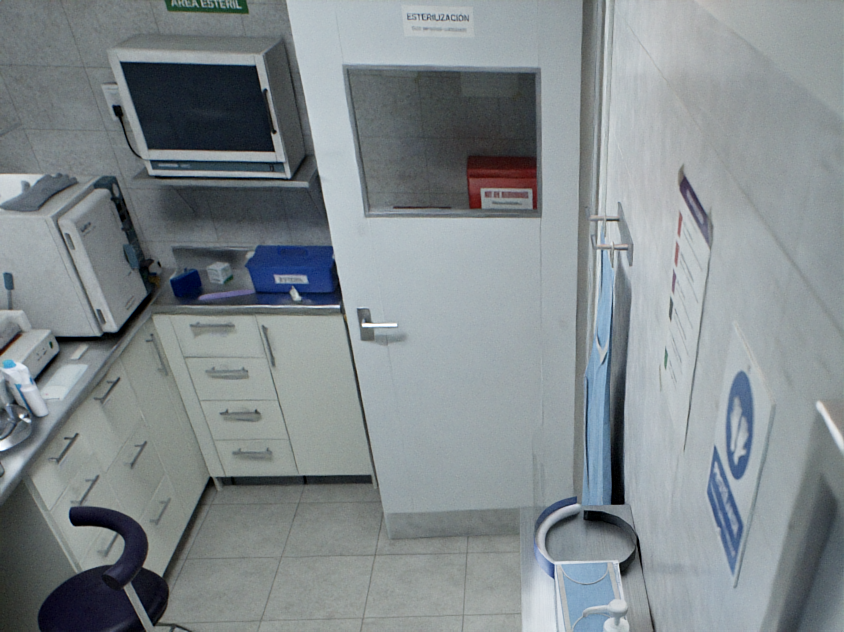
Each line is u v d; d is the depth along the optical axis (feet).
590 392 6.509
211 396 11.033
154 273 10.049
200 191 10.339
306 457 11.837
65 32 9.084
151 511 10.060
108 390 8.917
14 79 9.354
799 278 1.875
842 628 1.679
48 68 9.306
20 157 9.915
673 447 3.544
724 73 2.491
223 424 11.349
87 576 7.989
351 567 11.019
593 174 8.470
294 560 11.082
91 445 8.722
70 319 9.047
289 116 9.339
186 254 10.764
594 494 6.447
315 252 10.578
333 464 11.959
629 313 4.865
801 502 1.683
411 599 10.595
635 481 4.822
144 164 10.074
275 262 10.276
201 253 10.770
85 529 8.550
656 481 4.038
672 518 3.621
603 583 4.082
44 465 7.857
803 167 1.827
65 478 8.208
